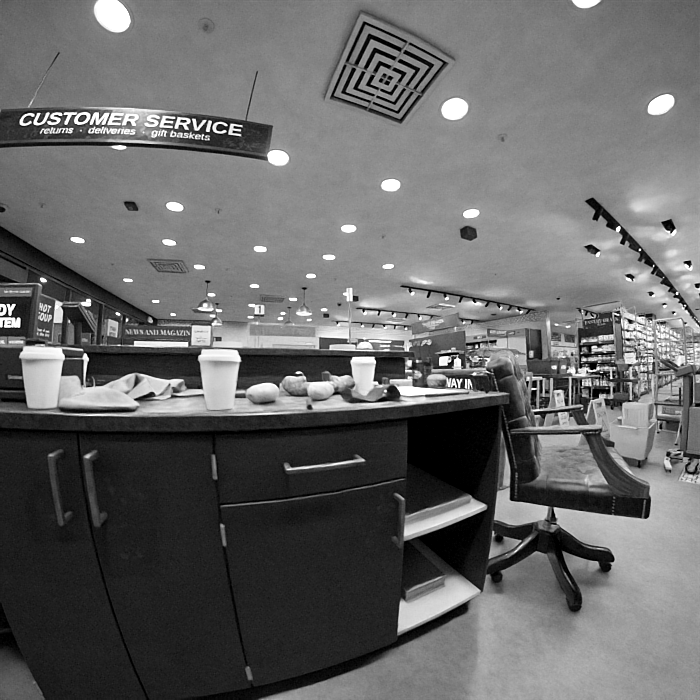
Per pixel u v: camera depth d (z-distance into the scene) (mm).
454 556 932
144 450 431
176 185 2148
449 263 4405
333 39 1007
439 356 5243
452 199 2562
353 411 593
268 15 847
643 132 1216
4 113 628
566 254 3592
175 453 454
